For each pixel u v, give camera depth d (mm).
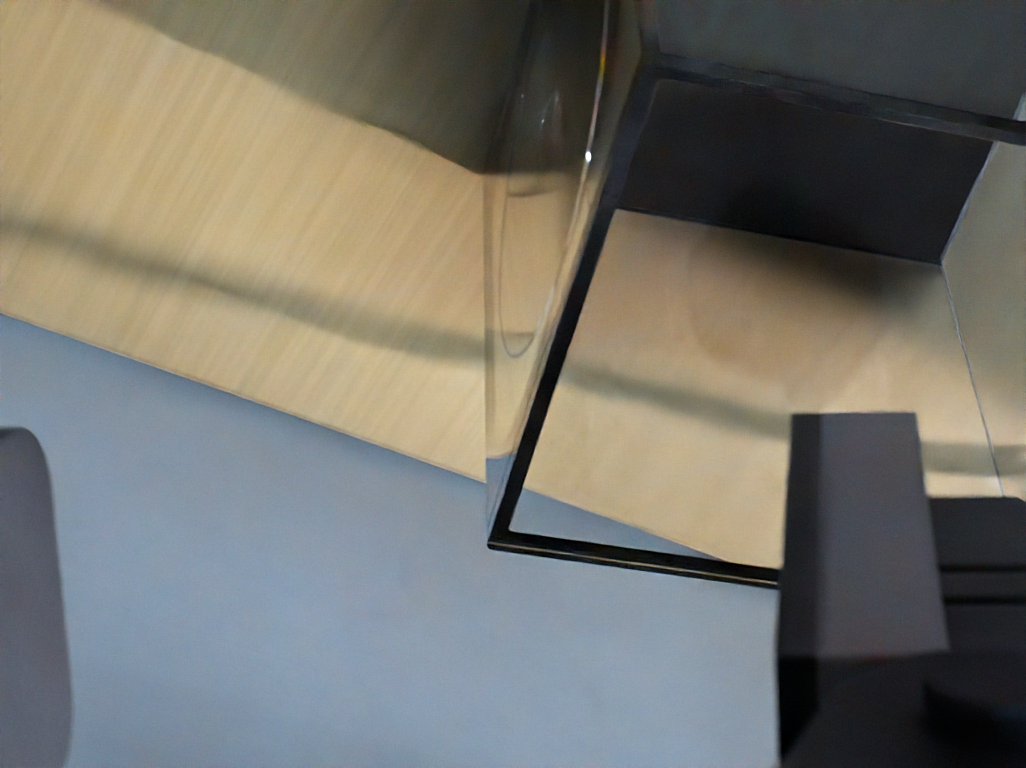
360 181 322
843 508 96
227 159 318
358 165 320
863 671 76
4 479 115
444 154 320
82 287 333
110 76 307
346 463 358
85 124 312
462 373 350
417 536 355
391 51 307
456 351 346
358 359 346
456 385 351
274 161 319
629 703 353
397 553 349
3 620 115
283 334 342
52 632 122
